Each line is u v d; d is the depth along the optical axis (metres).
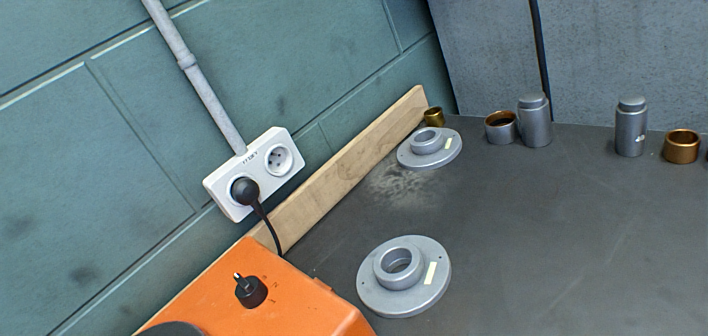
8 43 0.315
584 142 0.503
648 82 0.511
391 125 0.692
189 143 0.465
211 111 0.462
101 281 0.410
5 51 0.314
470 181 0.539
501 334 0.331
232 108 0.499
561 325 0.313
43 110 0.345
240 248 0.496
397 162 0.663
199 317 0.407
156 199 0.445
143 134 0.422
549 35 0.578
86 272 0.397
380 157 0.685
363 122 0.678
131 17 0.390
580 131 0.527
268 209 0.567
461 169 0.571
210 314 0.405
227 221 0.521
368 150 0.660
